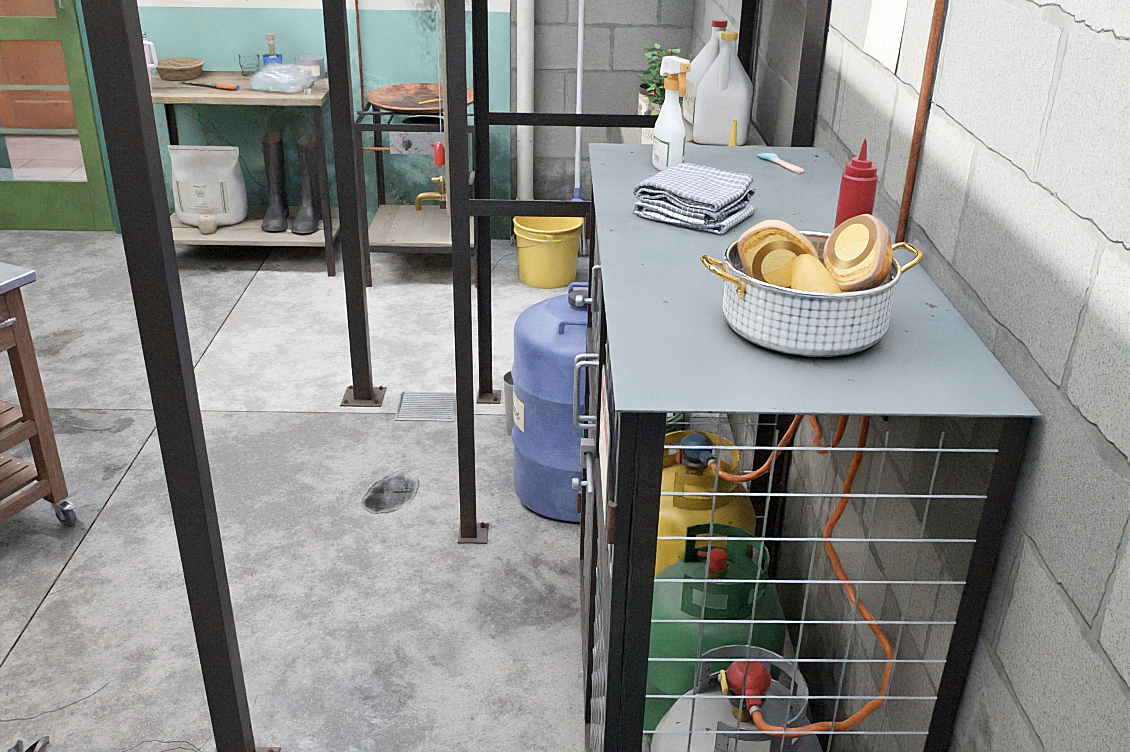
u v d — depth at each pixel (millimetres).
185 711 2402
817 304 1372
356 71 4752
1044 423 1314
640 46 4719
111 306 4352
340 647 2600
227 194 4680
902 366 1416
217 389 3746
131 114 1572
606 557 1732
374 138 4758
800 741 1811
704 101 2875
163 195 1675
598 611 1991
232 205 4719
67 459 3322
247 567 2867
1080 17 1233
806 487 2521
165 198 1684
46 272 4658
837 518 2000
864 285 1460
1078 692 1217
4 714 2379
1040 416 1307
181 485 1876
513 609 2739
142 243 1666
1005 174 1436
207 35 4672
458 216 2560
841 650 2201
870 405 1319
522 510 3132
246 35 4674
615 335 1482
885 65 1956
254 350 4023
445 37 2366
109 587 2780
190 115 4835
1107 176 1170
